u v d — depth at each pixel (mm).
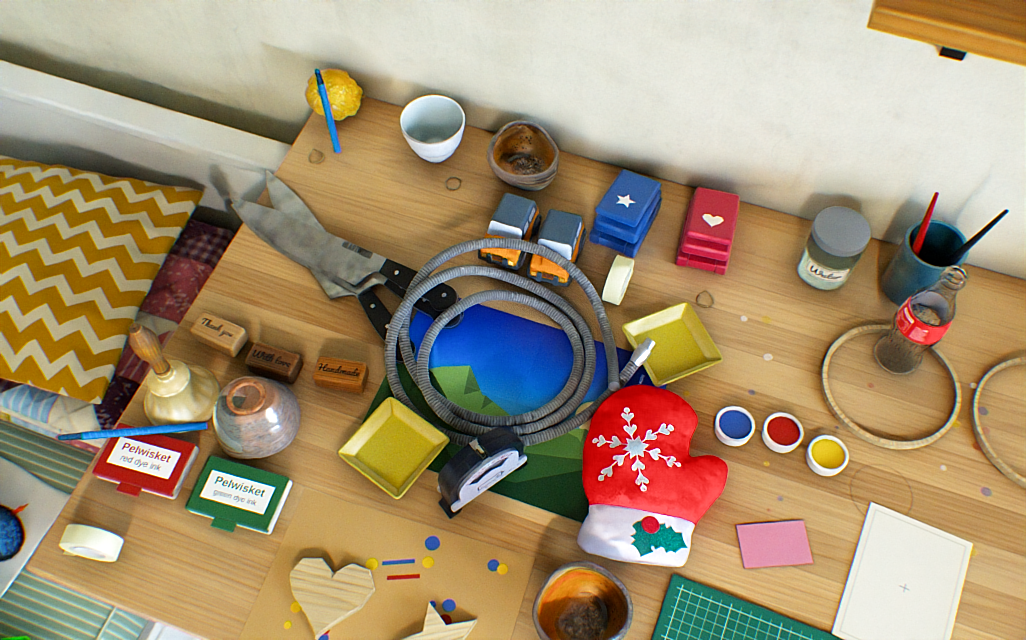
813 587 952
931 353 1084
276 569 959
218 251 1378
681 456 977
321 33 1208
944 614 937
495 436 931
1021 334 1098
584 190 1202
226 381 1066
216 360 1080
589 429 1011
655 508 946
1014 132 966
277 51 1269
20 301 1214
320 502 994
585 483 976
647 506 946
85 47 1419
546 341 1092
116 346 1241
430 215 1182
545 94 1159
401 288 1099
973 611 941
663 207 1189
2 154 1564
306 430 1037
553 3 1035
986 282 1134
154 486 986
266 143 1311
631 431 981
